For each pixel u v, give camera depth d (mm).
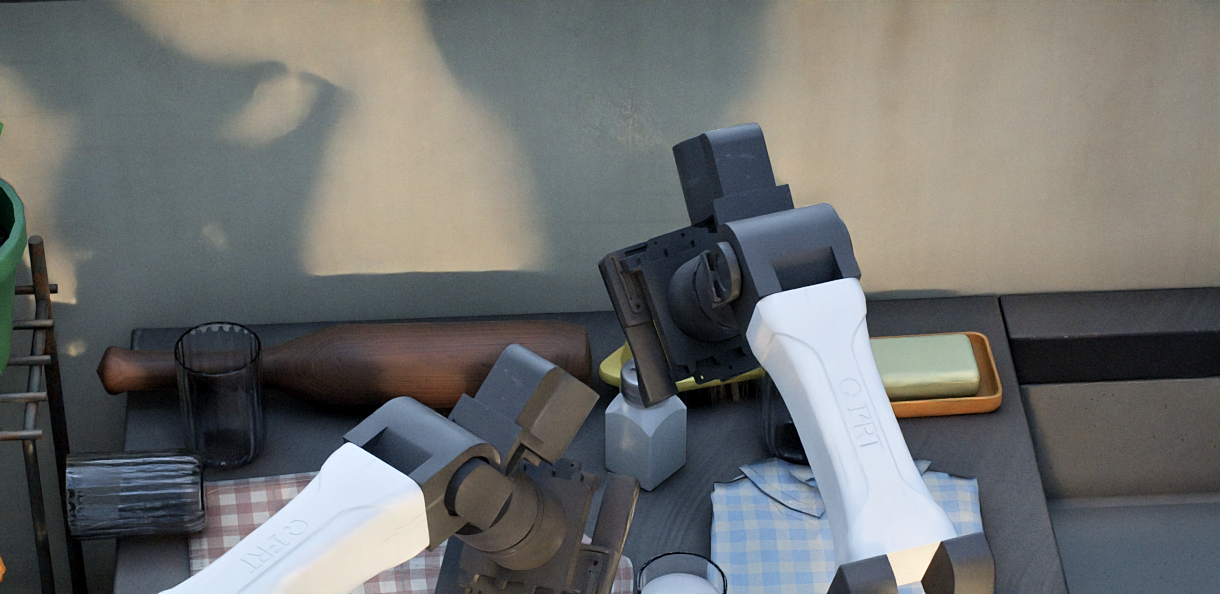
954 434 2731
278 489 2682
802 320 2103
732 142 2193
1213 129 2783
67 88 2700
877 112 2755
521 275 2835
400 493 2068
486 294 2845
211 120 2726
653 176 2781
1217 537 2903
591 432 2736
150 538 2642
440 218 2796
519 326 2734
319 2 2664
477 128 2744
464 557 2268
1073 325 2837
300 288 2831
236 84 2706
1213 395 2874
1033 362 2842
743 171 2191
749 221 2139
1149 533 2908
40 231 2782
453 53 2699
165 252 2802
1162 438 2899
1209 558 2883
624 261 2298
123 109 2715
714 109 2745
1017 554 2621
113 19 2664
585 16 2685
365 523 2058
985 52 2726
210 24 2671
